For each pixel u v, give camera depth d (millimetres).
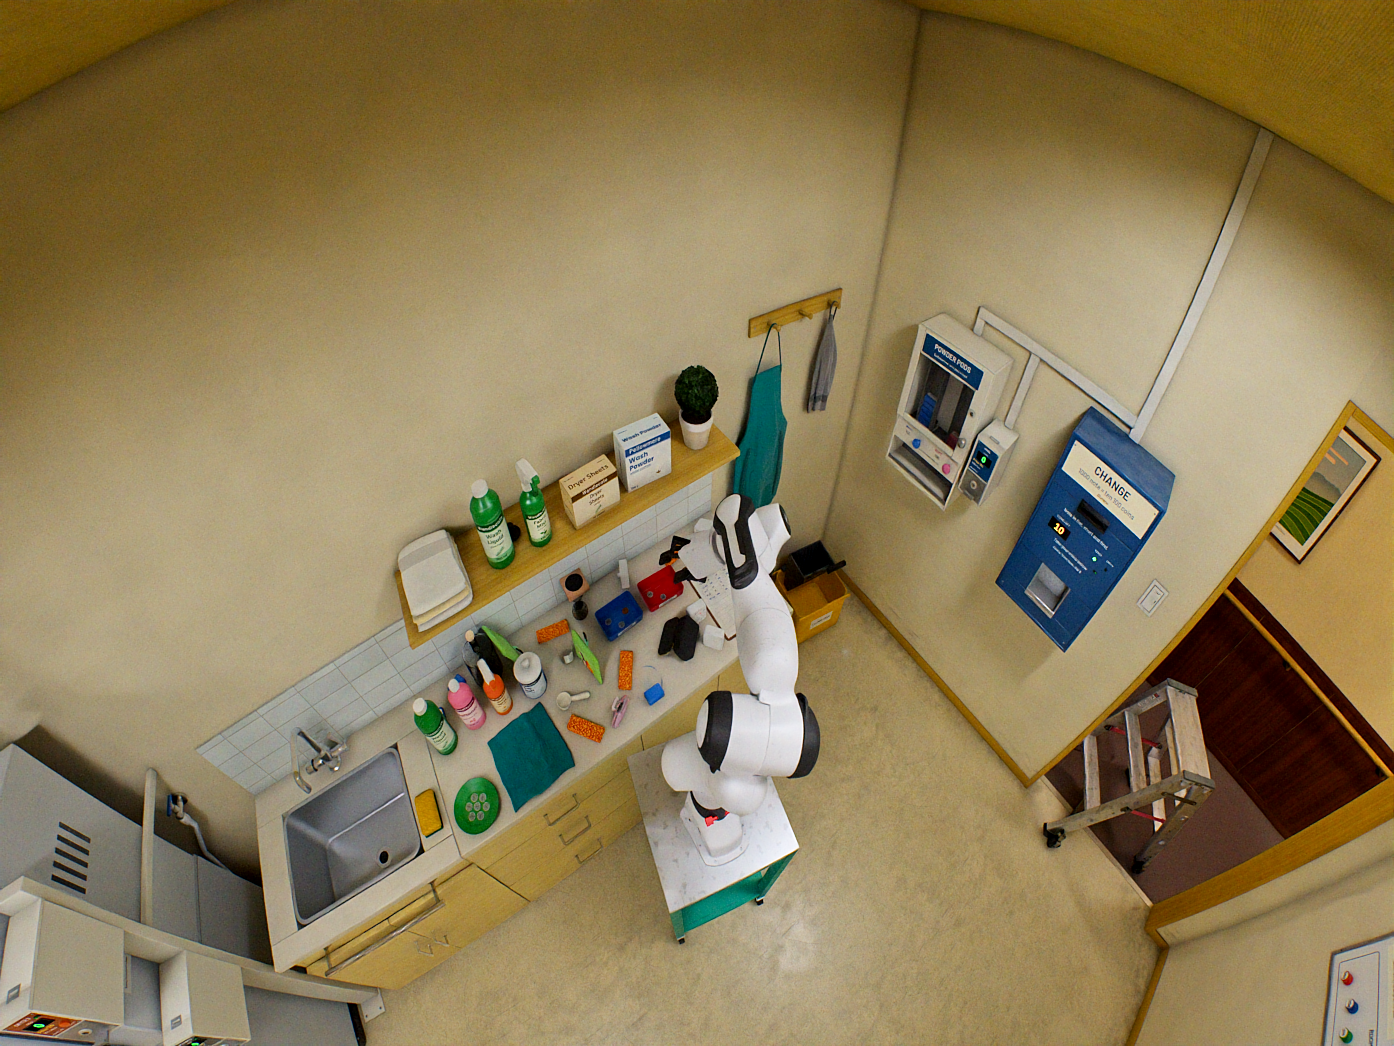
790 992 1601
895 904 1797
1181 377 1041
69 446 487
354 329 845
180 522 723
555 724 1432
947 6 1074
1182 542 1167
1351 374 600
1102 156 1019
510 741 1378
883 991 1580
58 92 277
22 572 463
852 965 1654
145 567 689
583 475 1285
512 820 1241
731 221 1334
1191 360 999
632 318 1307
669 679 1546
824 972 1644
